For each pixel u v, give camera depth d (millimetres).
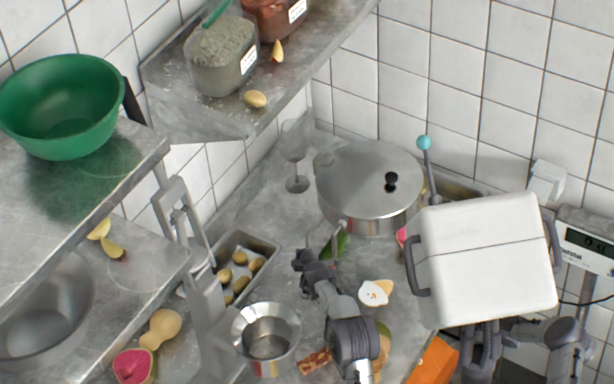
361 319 1850
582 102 2375
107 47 2009
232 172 2659
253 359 2088
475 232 1429
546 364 3149
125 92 1803
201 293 2125
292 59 2161
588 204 2586
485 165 2703
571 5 2212
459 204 1437
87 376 1805
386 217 2262
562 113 2432
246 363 2178
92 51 1973
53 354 1737
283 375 2385
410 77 2639
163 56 2158
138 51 2106
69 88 1796
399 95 2708
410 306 2503
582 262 2592
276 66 2148
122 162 1716
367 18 2583
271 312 2187
